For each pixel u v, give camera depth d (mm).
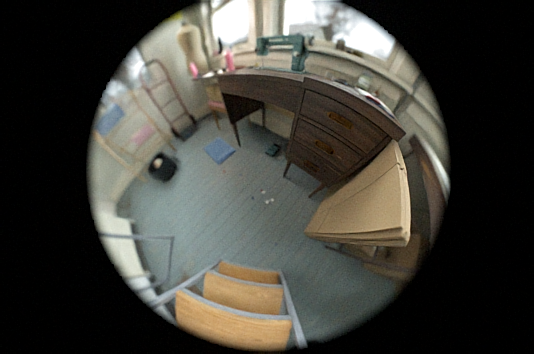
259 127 1244
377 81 237
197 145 1099
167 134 1131
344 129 253
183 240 553
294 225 670
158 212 639
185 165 941
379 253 296
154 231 530
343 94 177
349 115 212
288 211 726
